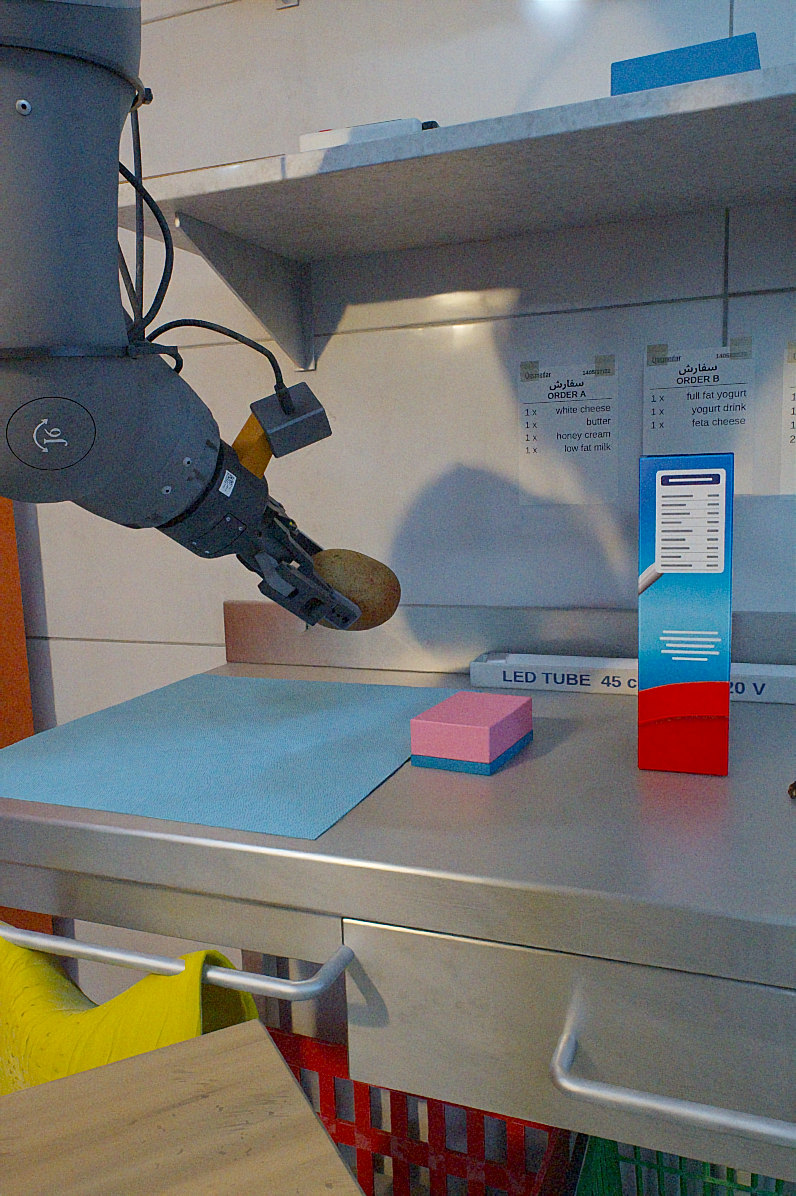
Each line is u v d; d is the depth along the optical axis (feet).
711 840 1.659
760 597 2.738
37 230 1.358
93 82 1.361
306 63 3.003
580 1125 1.571
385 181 2.256
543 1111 1.592
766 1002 1.424
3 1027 1.761
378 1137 3.181
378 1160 3.547
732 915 1.399
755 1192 2.836
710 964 1.421
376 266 3.018
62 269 1.393
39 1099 0.892
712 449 2.721
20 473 1.544
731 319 2.656
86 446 1.555
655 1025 1.495
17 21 1.265
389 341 3.042
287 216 2.531
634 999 1.502
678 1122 1.374
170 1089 0.899
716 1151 1.489
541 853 1.627
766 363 2.639
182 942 3.740
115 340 1.496
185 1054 0.953
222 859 1.731
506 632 2.983
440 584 3.104
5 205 1.333
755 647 2.711
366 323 3.060
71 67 1.328
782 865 1.548
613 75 2.001
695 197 2.489
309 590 2.067
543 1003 1.562
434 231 2.744
